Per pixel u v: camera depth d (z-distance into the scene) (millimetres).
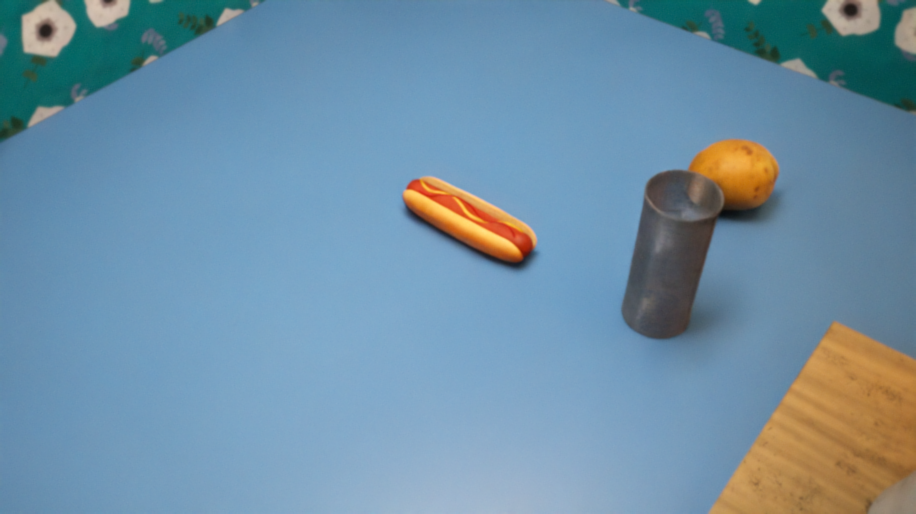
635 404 757
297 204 930
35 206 925
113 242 889
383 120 1031
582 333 811
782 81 1090
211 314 824
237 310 828
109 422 742
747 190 878
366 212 922
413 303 835
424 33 1161
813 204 935
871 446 720
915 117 1040
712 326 818
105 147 993
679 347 800
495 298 840
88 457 718
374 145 999
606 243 892
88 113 1036
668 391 767
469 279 857
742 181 875
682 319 796
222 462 716
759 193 881
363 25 1173
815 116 1041
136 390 764
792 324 820
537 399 760
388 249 884
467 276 860
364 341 803
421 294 843
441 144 1001
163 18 1097
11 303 832
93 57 1043
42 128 1016
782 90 1077
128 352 793
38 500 692
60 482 703
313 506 689
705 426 742
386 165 975
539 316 825
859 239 898
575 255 880
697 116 1040
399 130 1018
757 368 785
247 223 909
